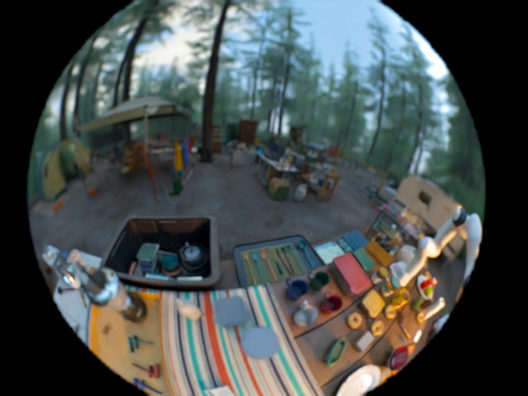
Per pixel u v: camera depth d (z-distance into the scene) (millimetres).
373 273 567
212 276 492
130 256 578
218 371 160
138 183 3026
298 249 1134
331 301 451
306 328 351
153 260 658
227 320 330
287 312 429
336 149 7430
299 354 241
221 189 3310
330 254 1097
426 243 308
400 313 238
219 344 274
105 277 177
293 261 1008
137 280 359
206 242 934
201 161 5193
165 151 3748
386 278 504
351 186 4949
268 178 3352
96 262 412
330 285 545
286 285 558
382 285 468
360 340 210
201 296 452
